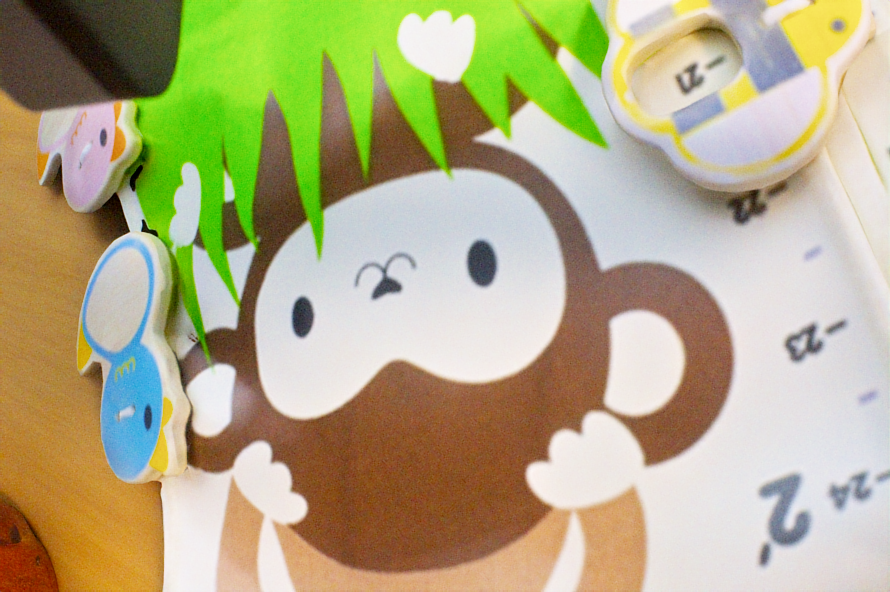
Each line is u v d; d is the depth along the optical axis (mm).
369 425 159
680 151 125
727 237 128
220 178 192
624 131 132
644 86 138
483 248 154
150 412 184
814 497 109
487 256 153
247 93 190
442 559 146
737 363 124
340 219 172
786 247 122
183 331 197
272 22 192
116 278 205
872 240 115
